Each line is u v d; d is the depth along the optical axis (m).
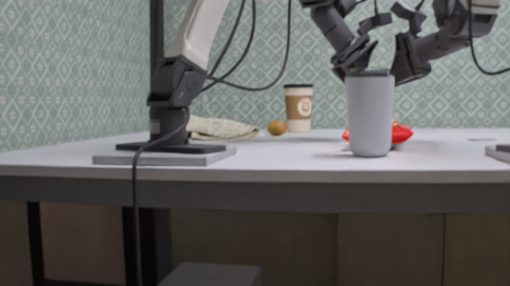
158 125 0.859
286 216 2.402
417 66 1.082
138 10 1.751
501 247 1.839
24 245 1.418
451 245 1.873
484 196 0.696
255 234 2.433
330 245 2.373
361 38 1.148
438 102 1.697
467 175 0.690
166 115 0.856
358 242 1.935
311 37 1.773
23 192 0.845
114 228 2.560
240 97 1.834
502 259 1.840
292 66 1.792
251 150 1.032
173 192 0.789
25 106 1.133
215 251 2.472
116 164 0.809
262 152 0.988
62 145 1.222
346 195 0.736
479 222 1.850
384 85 0.840
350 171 0.723
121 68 1.627
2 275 1.310
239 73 1.831
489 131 1.490
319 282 2.390
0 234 1.311
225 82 0.925
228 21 1.829
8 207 1.351
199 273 1.446
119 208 2.549
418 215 1.890
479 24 0.963
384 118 0.846
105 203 0.814
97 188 0.815
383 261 1.922
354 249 1.939
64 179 0.827
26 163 0.840
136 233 0.743
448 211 0.707
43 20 1.198
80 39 1.374
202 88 0.921
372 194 0.728
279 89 1.805
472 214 1.854
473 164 0.734
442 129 1.637
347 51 1.143
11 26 1.078
